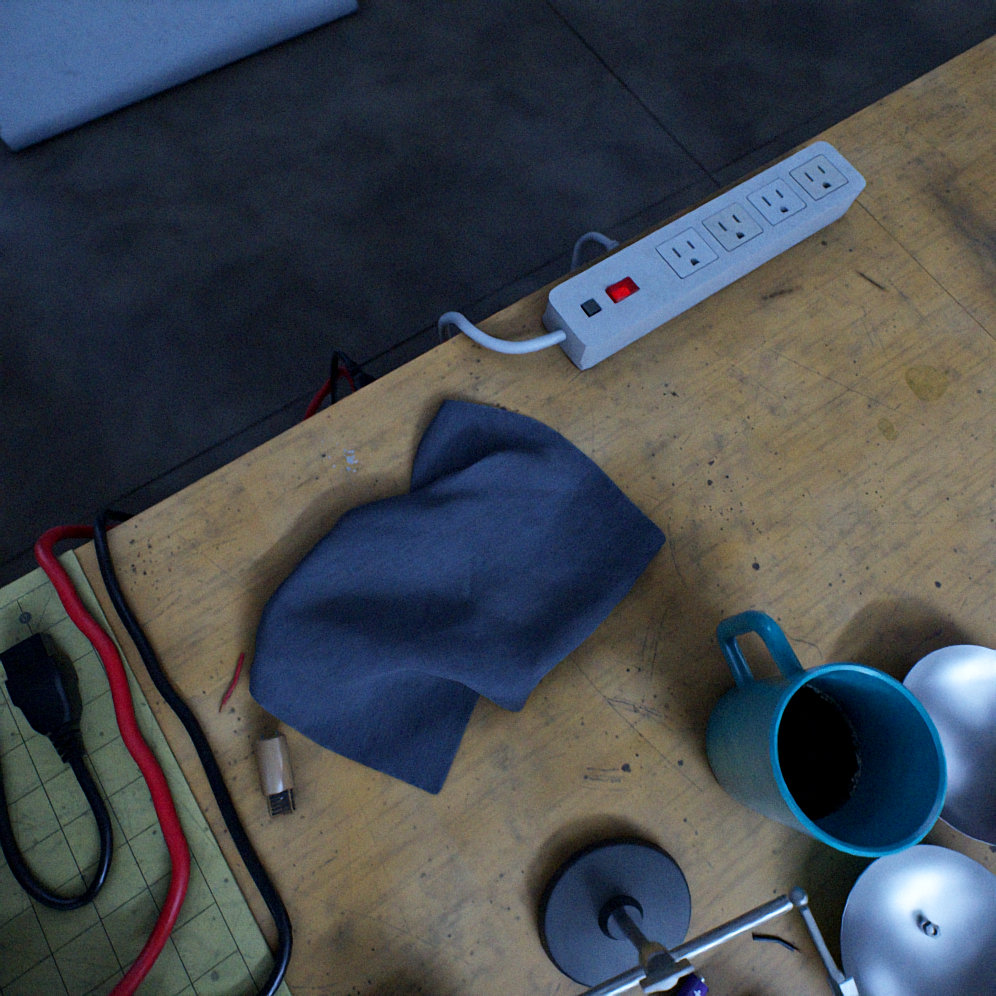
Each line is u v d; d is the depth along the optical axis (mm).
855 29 1810
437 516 393
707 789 372
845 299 484
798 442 445
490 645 369
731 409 450
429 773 367
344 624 368
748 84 1725
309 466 423
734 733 334
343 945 339
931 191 521
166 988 328
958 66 567
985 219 514
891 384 463
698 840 363
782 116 1694
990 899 345
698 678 392
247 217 1515
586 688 387
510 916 347
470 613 384
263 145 1584
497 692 357
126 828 349
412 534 393
